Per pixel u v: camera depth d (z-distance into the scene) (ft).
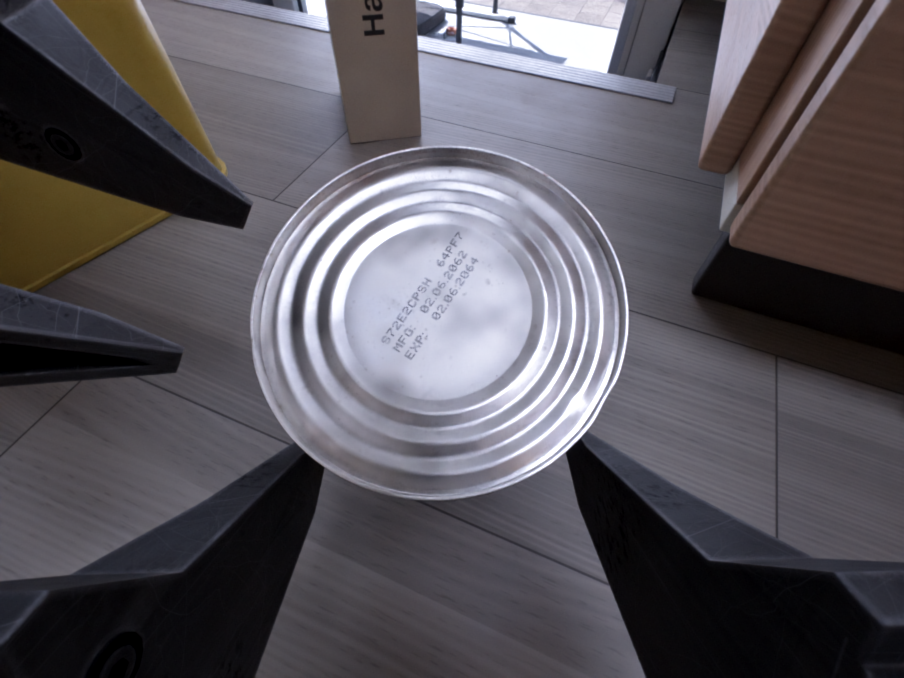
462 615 0.584
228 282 0.916
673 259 0.982
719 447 0.727
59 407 0.745
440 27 8.645
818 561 0.206
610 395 0.780
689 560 0.240
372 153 1.196
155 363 0.313
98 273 0.923
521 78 1.465
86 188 0.882
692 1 1.907
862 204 0.534
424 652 0.560
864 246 0.568
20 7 0.319
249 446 0.712
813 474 0.704
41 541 0.625
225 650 0.259
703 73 1.512
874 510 0.673
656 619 0.275
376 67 1.083
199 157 0.378
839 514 0.669
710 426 0.749
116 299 0.883
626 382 0.796
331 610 0.584
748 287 0.857
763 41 0.598
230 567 0.260
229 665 0.263
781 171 0.542
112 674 0.179
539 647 0.565
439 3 9.368
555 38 8.452
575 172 1.164
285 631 0.570
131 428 0.726
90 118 0.350
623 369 0.812
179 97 0.947
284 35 1.622
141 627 0.197
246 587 0.277
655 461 0.711
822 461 0.717
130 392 0.764
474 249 0.318
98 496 0.662
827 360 0.832
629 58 2.092
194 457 0.700
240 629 0.273
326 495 0.670
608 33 8.637
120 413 0.741
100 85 0.340
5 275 0.845
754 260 0.812
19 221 0.824
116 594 0.183
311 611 0.583
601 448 0.352
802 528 0.656
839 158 0.508
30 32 0.318
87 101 0.340
